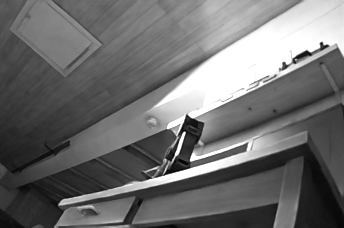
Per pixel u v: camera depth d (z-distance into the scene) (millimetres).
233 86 1784
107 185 4793
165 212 780
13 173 5860
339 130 668
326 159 662
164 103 2586
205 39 2297
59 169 4553
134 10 2494
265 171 565
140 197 927
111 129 3247
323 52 912
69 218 1209
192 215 680
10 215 5860
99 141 3512
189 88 2342
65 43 3197
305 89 1065
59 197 6054
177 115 2594
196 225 869
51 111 4244
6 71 4140
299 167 473
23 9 3152
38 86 4000
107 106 3563
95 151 3702
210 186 698
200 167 720
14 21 3353
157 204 837
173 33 2438
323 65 938
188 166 953
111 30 2780
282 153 512
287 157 510
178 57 2576
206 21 2182
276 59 1523
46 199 6164
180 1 2195
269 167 556
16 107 4661
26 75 3969
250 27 1983
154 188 851
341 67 888
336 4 1221
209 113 1497
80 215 1150
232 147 1313
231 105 1380
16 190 6609
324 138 710
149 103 2859
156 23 2464
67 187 5400
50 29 3164
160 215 788
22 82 4125
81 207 1095
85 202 1168
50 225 6028
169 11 2314
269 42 1699
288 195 458
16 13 3266
